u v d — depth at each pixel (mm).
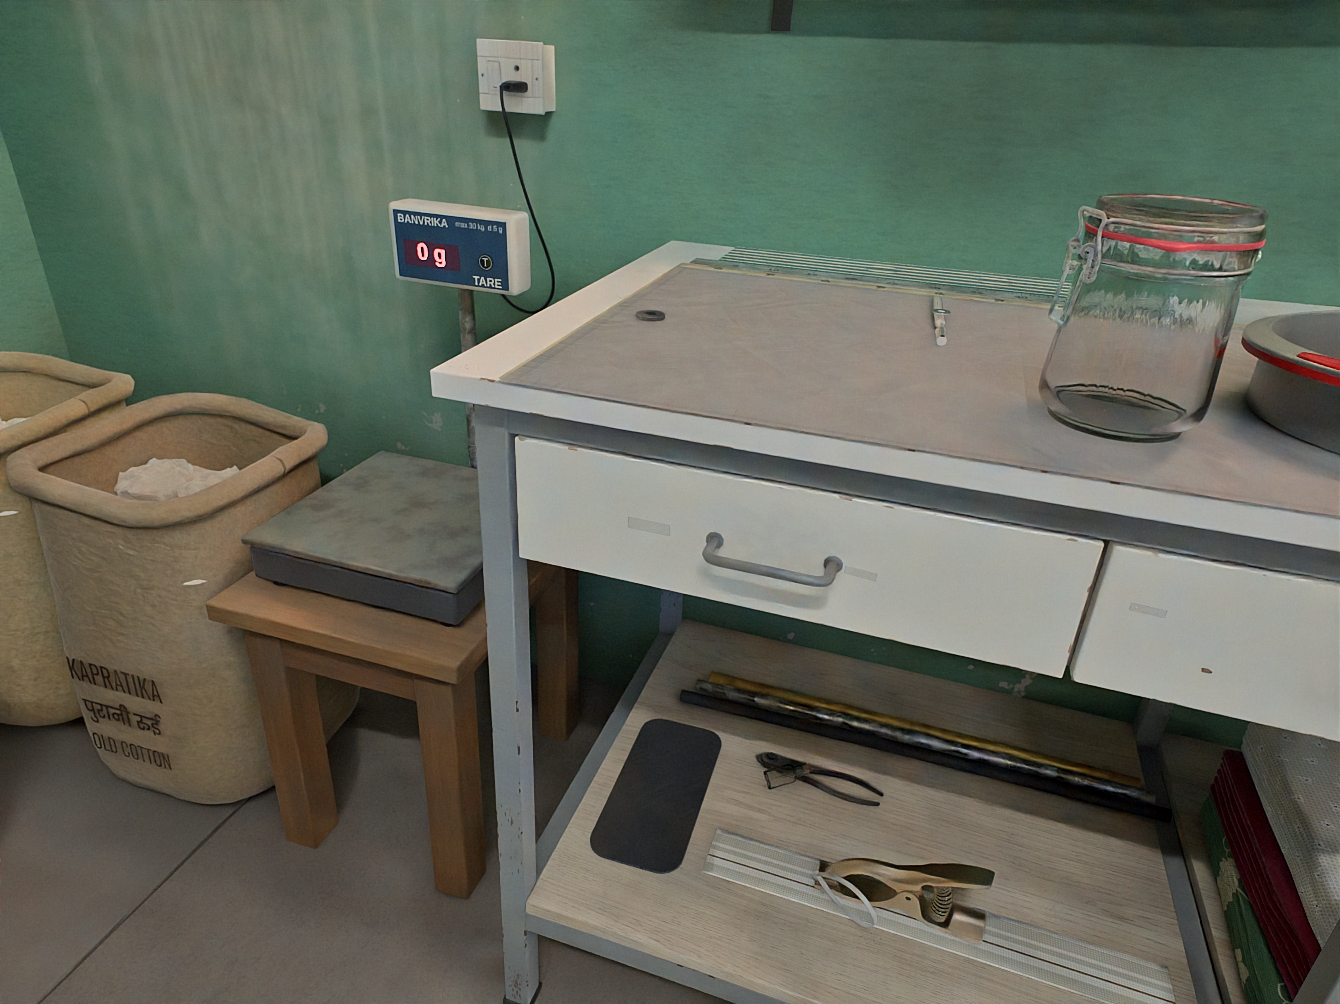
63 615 1252
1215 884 1095
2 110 1559
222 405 1401
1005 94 1069
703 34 1146
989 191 1117
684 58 1165
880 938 1000
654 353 783
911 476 626
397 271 1215
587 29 1189
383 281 1460
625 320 875
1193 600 624
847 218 1184
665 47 1167
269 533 1124
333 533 1131
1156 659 651
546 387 691
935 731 1287
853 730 1279
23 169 1600
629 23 1169
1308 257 1044
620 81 1204
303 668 1152
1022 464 598
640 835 1108
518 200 1323
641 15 1161
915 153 1125
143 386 1737
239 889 1251
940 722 1329
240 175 1461
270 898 1239
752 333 854
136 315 1664
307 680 1212
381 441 1607
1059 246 1119
